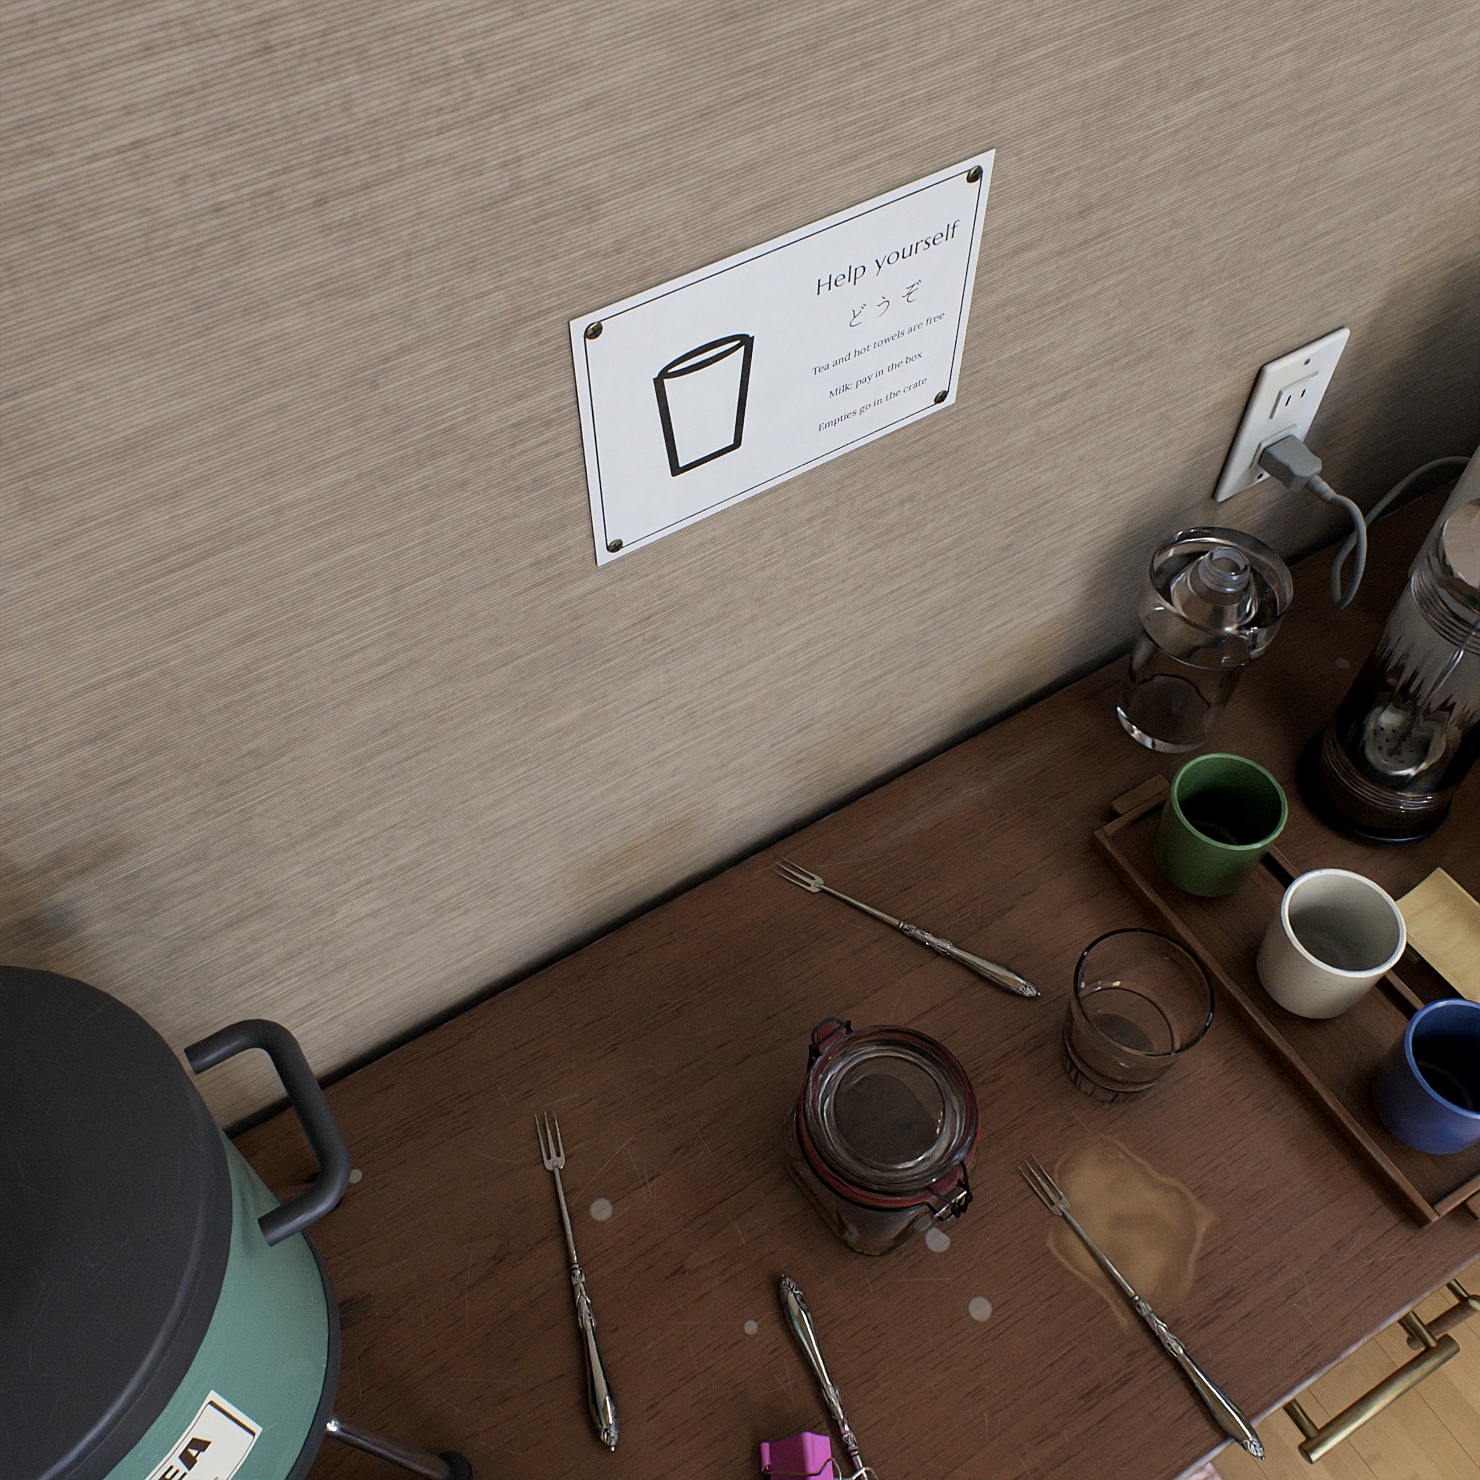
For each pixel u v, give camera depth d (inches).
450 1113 36.98
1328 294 36.61
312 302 21.35
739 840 40.89
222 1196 22.08
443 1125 36.82
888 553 34.37
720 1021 38.27
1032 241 29.02
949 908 40.02
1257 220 32.65
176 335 20.59
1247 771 38.63
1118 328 32.77
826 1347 33.97
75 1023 22.47
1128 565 41.50
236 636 25.25
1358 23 29.60
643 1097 37.18
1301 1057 37.47
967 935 39.58
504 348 23.83
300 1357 26.20
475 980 38.55
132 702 25.09
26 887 26.99
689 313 25.38
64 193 18.41
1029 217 28.45
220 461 22.49
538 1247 35.21
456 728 30.37
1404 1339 65.50
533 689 30.81
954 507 34.46
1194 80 28.18
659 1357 33.87
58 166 18.14
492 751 31.62
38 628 22.95
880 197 25.85
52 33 17.06
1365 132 32.45
